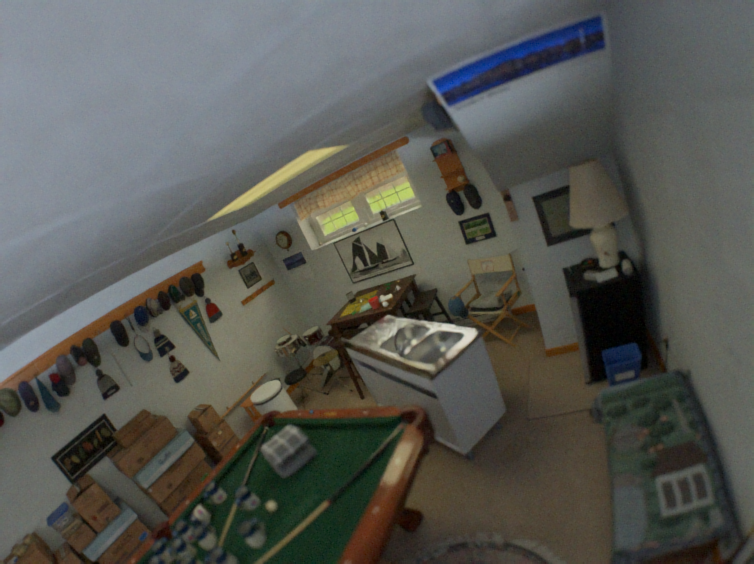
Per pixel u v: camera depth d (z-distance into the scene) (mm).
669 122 897
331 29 628
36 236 709
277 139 1368
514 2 749
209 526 1383
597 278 1945
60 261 1081
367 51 840
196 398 3292
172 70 485
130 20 300
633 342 1911
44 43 224
